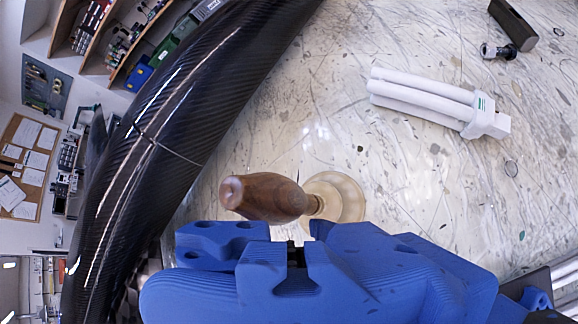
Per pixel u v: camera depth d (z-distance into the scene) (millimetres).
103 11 744
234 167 275
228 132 303
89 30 909
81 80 1100
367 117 201
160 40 1537
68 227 1146
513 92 107
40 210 897
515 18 85
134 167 148
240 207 58
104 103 1489
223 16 169
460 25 154
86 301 122
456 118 131
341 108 220
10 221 572
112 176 142
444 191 141
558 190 62
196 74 161
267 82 293
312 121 234
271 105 274
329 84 237
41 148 1036
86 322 120
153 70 1547
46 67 749
